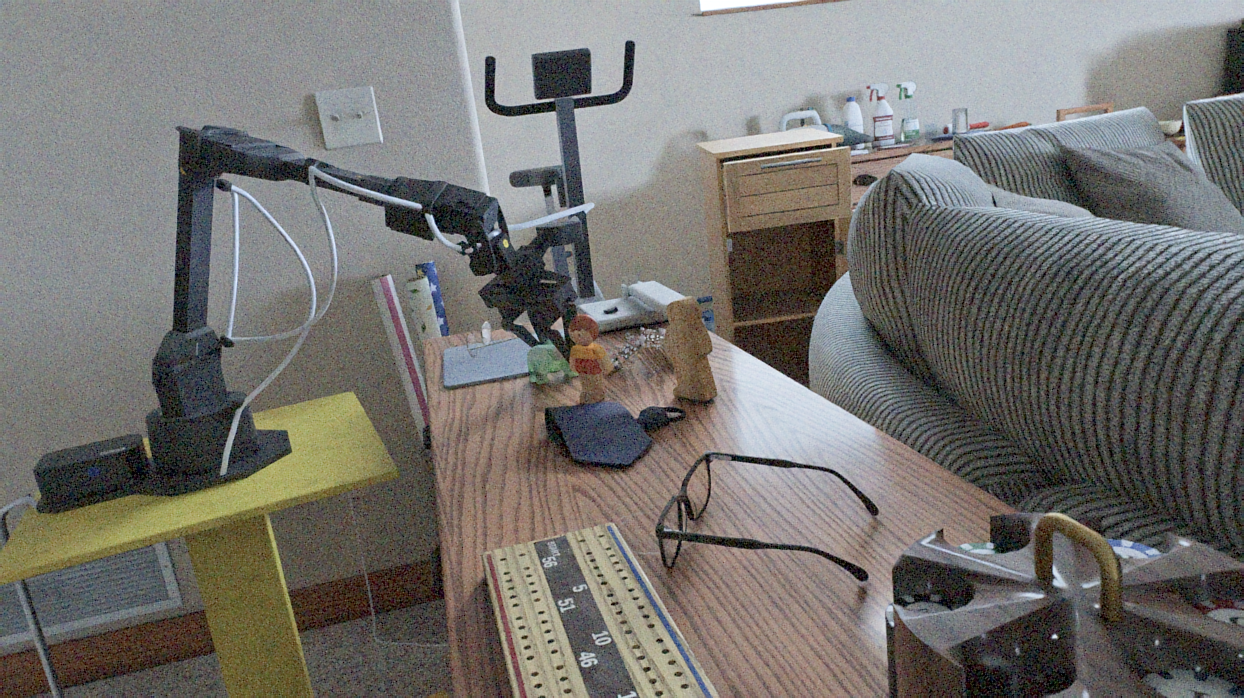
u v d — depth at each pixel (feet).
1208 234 2.213
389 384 6.204
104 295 5.633
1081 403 2.228
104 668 6.139
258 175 3.241
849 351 3.804
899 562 1.387
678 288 12.085
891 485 2.230
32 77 5.267
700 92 11.529
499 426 3.093
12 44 5.205
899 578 1.378
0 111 5.268
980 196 3.922
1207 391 1.861
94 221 5.522
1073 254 2.403
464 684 1.638
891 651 1.324
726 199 7.303
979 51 12.349
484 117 10.946
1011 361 2.491
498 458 2.781
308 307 5.951
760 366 3.401
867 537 1.985
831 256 8.036
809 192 7.312
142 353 5.767
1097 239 2.391
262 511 3.249
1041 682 1.176
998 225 2.781
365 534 6.416
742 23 11.453
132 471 3.567
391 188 3.229
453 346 4.431
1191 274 2.036
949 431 2.817
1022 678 1.193
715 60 11.479
